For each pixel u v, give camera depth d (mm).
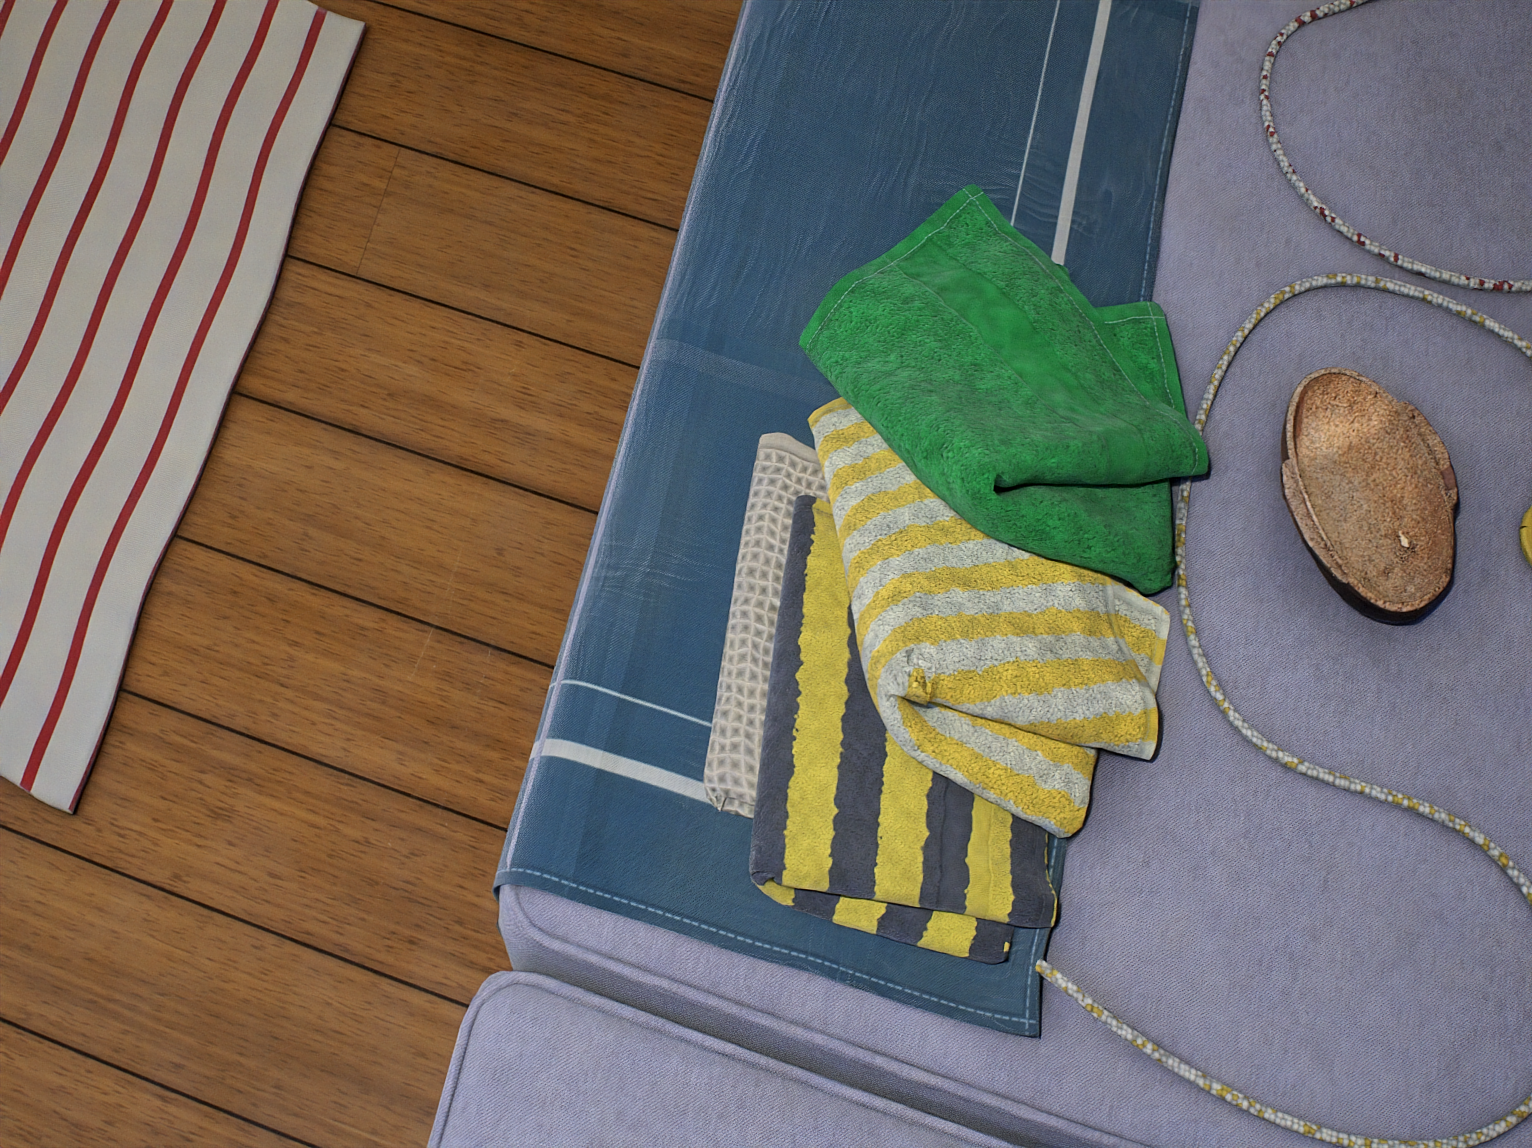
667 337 1150
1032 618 1031
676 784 1054
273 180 1733
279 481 1640
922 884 1000
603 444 1652
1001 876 1006
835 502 1067
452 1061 1008
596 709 1068
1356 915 1029
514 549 1618
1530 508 1107
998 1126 1014
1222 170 1193
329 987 1489
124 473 1635
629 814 1048
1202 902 1032
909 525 1044
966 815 1014
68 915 1508
